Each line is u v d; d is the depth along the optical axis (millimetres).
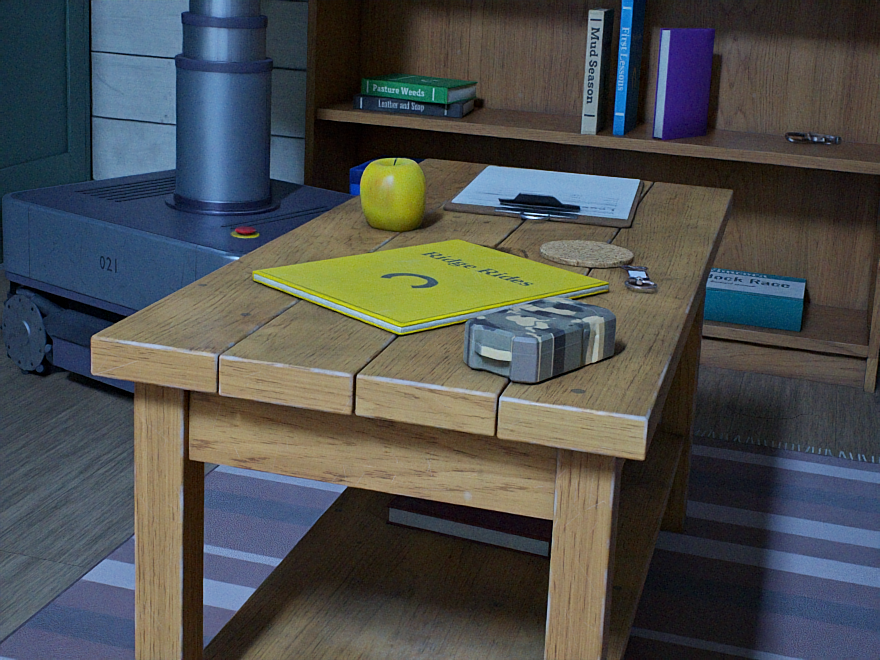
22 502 1954
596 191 1803
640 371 1087
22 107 3102
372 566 1481
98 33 3346
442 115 2873
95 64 3364
